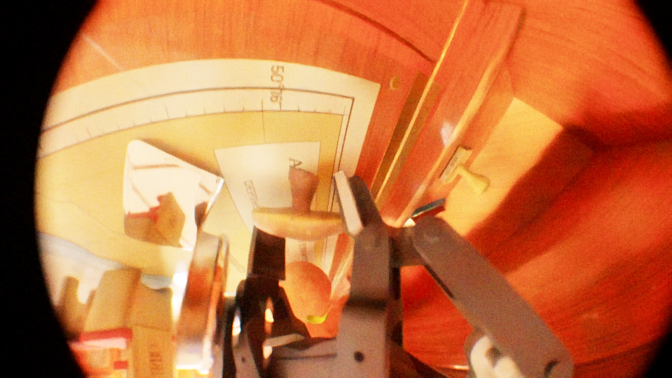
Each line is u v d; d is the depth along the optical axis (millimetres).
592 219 54
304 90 55
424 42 60
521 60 81
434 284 391
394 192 169
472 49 68
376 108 81
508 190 223
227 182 62
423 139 124
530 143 174
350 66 57
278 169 76
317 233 56
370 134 93
